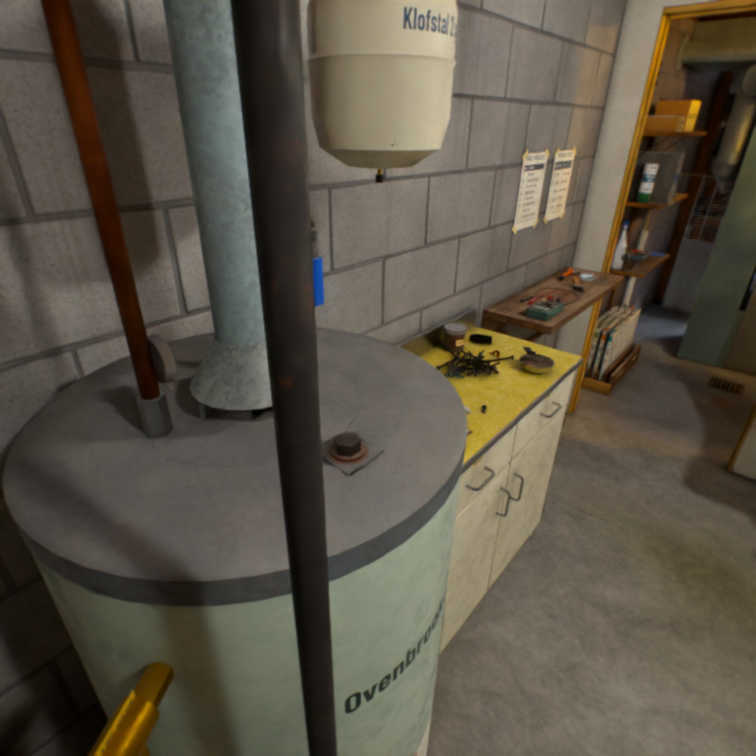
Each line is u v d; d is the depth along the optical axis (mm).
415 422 602
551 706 1450
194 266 914
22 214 687
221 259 516
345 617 473
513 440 1379
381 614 507
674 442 2671
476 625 1682
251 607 423
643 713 1435
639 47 2077
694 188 4236
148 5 724
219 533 436
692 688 1500
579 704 1455
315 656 290
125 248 476
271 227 171
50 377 782
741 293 3263
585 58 1918
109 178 446
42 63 652
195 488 489
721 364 3499
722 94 3902
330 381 696
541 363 1558
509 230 1885
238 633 437
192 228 887
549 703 1457
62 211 724
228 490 487
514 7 1443
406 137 630
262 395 564
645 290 4346
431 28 580
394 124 615
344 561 433
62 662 966
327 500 476
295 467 222
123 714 410
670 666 1560
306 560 251
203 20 418
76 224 743
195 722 505
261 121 156
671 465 2489
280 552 417
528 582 1843
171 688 479
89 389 668
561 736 1379
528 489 1685
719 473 2435
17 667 896
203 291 945
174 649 446
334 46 589
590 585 1833
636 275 2774
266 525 445
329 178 1101
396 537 465
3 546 810
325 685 308
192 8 413
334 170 1105
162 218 841
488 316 1915
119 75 724
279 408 209
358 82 594
